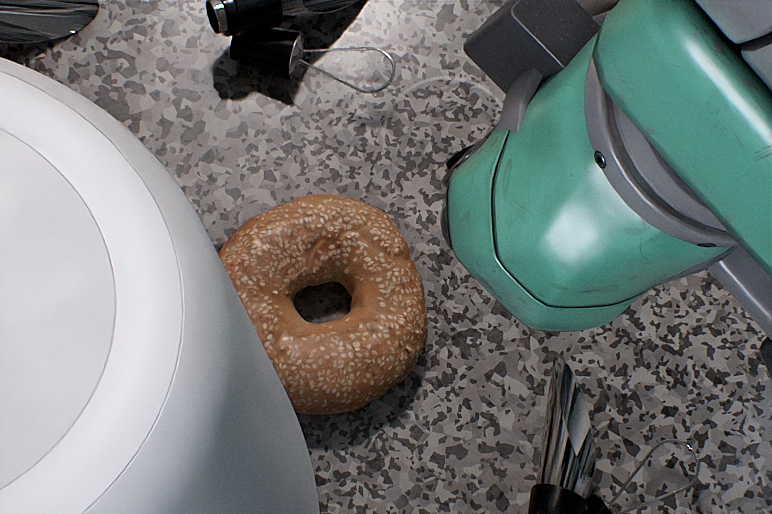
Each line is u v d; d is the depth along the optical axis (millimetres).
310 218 646
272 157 681
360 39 697
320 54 694
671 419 656
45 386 292
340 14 700
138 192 315
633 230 359
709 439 654
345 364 629
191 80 689
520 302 384
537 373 659
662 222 346
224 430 309
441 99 691
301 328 638
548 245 364
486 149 387
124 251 308
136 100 685
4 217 308
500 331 664
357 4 701
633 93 307
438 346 661
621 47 303
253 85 689
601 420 655
